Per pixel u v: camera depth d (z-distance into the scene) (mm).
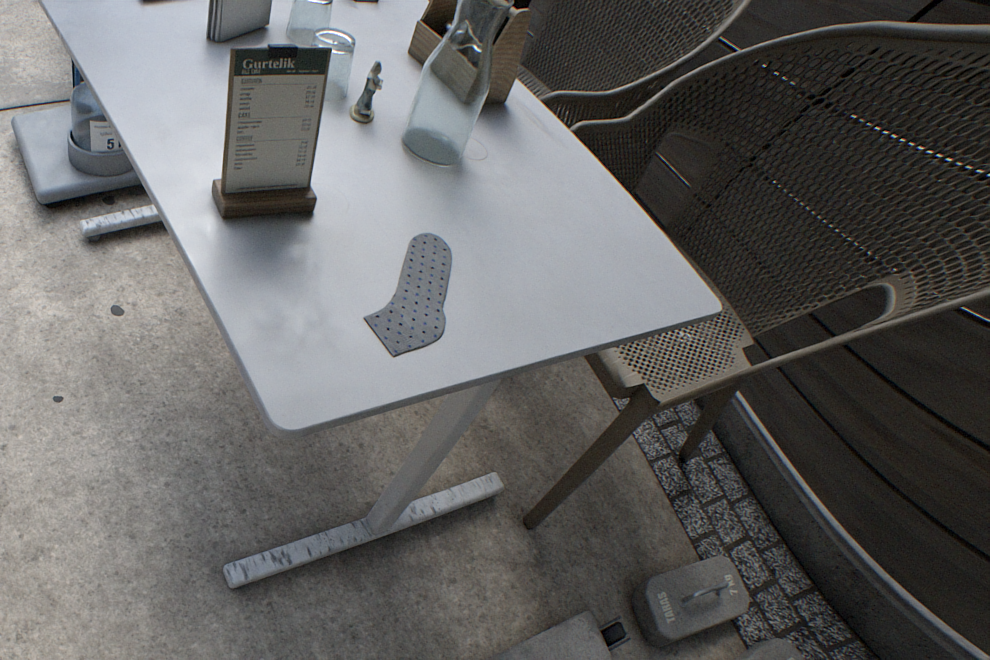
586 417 1561
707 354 1101
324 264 792
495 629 1330
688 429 1563
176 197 833
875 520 1249
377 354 737
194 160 867
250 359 728
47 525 1404
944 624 1232
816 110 1174
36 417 1509
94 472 1456
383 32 1069
